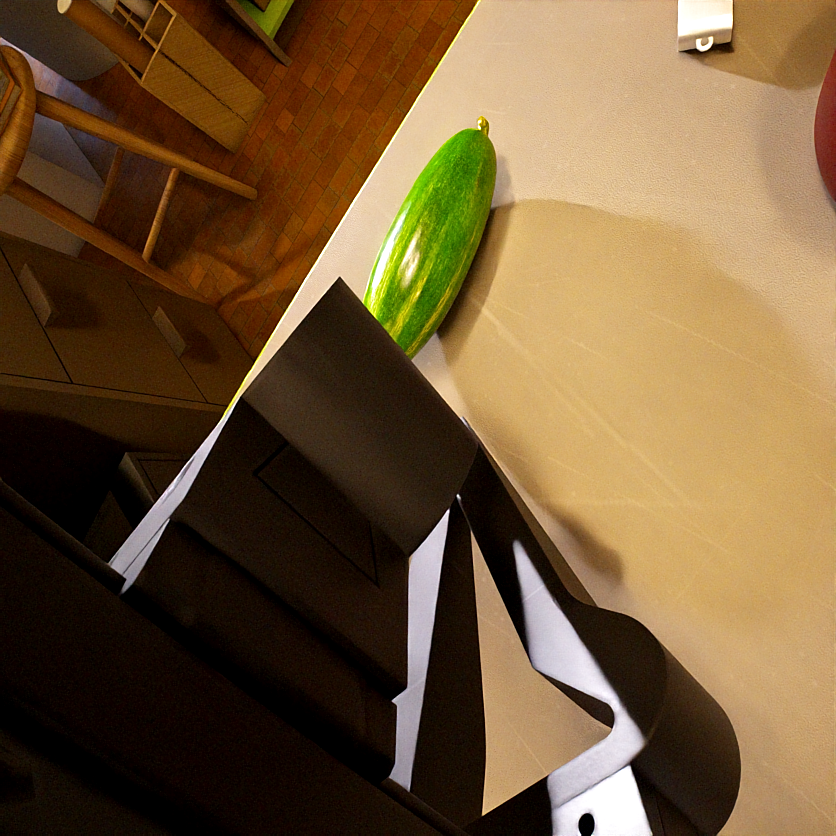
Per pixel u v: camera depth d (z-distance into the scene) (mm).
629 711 63
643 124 208
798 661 176
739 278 191
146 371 1067
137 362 1067
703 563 190
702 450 192
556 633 76
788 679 176
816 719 172
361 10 1449
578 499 210
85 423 916
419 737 85
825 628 173
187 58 1347
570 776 64
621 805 58
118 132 1219
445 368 237
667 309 200
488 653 221
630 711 63
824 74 183
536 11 230
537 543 88
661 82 206
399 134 255
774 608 180
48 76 2087
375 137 1401
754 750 179
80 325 1016
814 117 184
